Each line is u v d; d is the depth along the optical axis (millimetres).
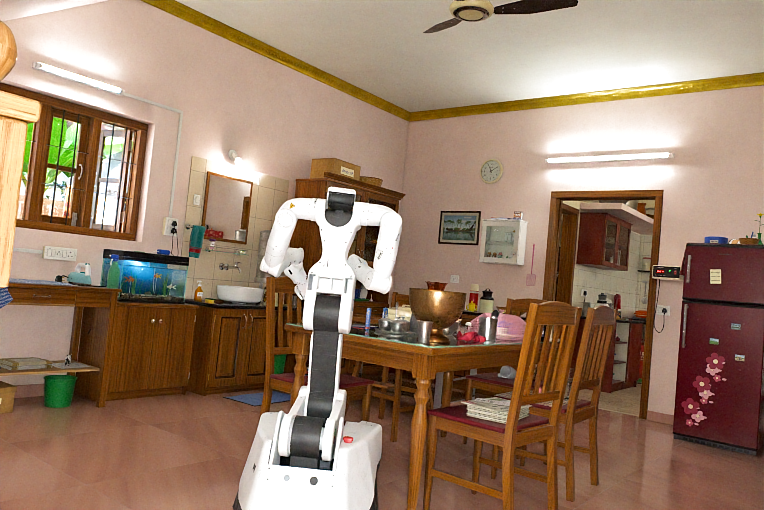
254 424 4138
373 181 6629
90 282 4218
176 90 5119
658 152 5850
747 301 4717
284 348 3572
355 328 3226
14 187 817
